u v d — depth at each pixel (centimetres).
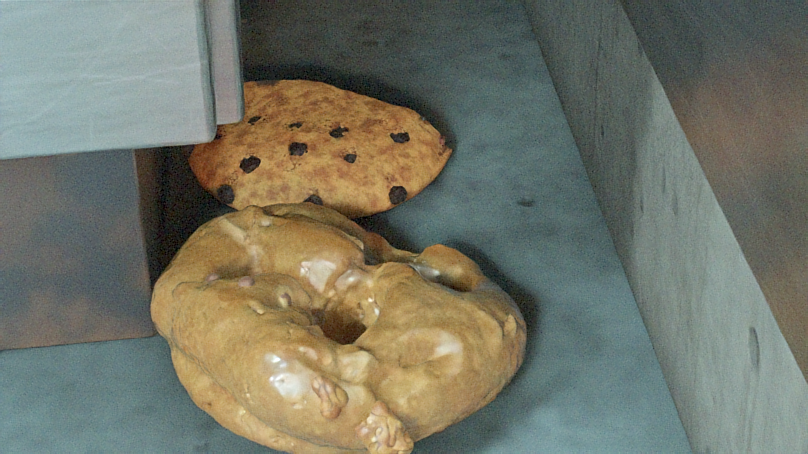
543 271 46.9
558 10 53.6
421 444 40.8
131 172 41.9
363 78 56.6
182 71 32.9
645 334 44.3
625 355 43.6
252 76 56.8
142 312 44.1
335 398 37.9
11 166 41.4
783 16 27.7
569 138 52.9
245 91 53.0
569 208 49.5
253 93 52.8
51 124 33.2
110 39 32.4
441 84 56.1
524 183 50.8
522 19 60.0
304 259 42.4
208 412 40.7
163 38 32.5
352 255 42.6
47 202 42.0
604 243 48.0
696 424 39.5
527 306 45.5
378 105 51.4
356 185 48.8
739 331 35.2
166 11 32.2
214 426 41.6
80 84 32.8
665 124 40.4
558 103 54.8
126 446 41.0
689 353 39.6
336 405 37.9
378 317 40.4
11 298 43.4
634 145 43.9
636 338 44.2
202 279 42.0
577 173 51.2
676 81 35.1
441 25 59.8
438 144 50.9
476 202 49.9
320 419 38.0
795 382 31.6
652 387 42.5
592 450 40.5
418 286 41.4
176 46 32.6
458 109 54.7
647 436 40.9
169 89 33.1
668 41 35.5
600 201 49.0
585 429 41.2
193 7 32.2
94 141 33.5
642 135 42.9
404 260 44.8
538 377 42.9
